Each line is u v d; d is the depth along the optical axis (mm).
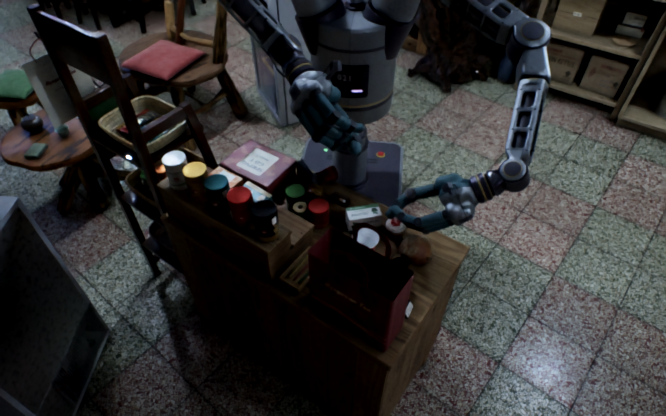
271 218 1256
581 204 2595
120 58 2861
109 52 1252
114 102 1744
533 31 1367
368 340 1239
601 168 2800
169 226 1580
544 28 1369
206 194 1423
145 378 1937
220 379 1929
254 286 1447
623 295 2182
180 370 1959
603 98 3104
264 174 1623
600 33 3019
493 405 1840
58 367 1705
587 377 1913
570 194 2651
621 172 2773
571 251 2367
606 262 2316
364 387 1398
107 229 2516
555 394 1867
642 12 2883
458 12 1534
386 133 3069
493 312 2129
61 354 1721
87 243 2450
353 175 2243
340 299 1196
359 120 1903
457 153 2917
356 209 1502
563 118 3157
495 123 3128
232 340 2051
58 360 1703
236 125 3155
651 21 3000
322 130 1225
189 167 1389
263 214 1252
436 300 1359
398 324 1222
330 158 2462
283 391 1891
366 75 1756
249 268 1430
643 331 2053
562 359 1968
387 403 1509
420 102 3314
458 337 2045
